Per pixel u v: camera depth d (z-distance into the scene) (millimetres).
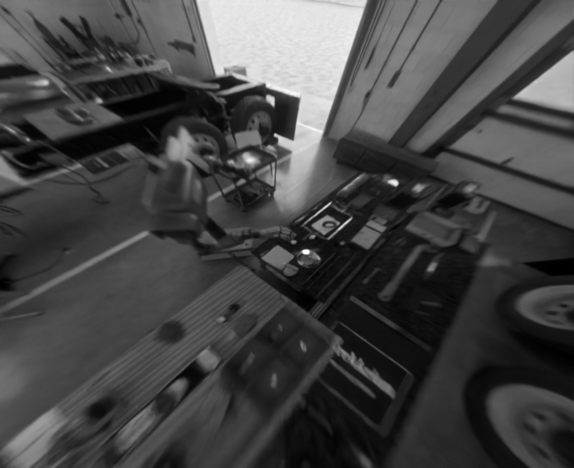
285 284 2041
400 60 2285
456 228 1454
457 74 1799
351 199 1657
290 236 1200
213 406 478
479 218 1689
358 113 3091
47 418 834
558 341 1385
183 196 855
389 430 829
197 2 3219
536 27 1613
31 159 1706
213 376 584
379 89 2651
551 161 2176
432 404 1515
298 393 526
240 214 2584
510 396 1363
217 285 1205
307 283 1205
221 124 2706
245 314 1045
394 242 1411
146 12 4078
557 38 1595
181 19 3687
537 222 2692
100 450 787
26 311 1800
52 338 1682
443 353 1721
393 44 2211
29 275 1929
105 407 811
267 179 3023
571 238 2545
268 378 584
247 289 1197
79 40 4500
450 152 2679
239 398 557
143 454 488
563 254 2392
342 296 1165
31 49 4307
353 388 908
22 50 4241
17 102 2833
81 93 3203
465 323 1876
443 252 1375
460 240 1443
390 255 1345
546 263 1995
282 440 707
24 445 786
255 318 1101
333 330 1050
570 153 2040
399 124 2855
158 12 3886
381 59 2382
